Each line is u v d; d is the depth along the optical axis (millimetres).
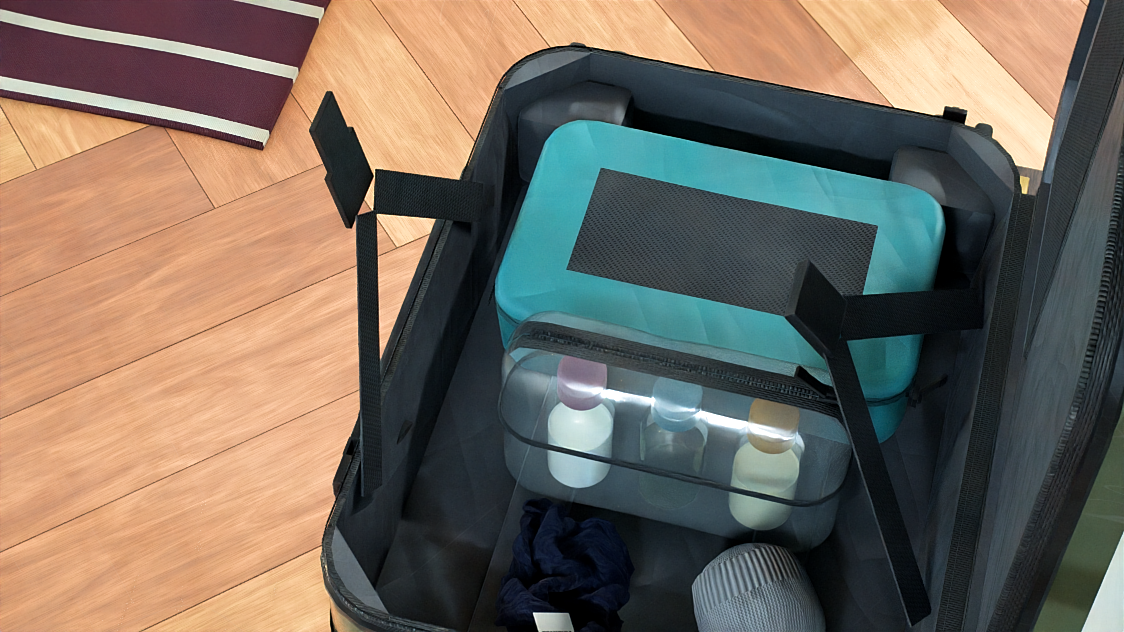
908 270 1272
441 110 2191
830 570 1256
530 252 1276
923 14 2284
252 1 2269
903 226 1294
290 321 2024
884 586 1250
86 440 1940
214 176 2133
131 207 2107
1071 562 916
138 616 1831
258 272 2059
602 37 2257
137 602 1839
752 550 1181
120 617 1830
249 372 1988
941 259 1374
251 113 2172
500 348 1350
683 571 1254
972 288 1283
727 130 1395
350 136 1157
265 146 2158
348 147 1155
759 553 1177
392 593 1242
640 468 1193
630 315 1249
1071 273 1023
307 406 1965
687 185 1312
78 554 1867
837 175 1318
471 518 1274
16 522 1886
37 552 1868
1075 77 1287
